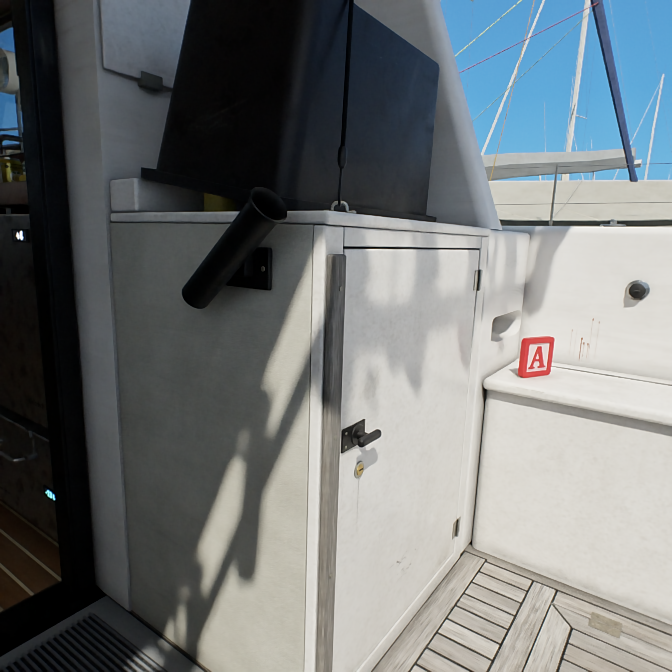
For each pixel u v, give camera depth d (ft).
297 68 2.275
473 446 4.138
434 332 3.173
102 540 3.621
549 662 3.225
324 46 2.328
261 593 2.682
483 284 3.781
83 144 3.025
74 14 2.886
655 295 4.154
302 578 2.479
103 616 3.491
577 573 3.900
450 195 3.874
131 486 3.307
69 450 3.428
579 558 3.875
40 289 3.291
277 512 2.516
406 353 2.891
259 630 2.738
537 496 3.997
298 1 2.234
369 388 2.598
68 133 3.104
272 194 2.053
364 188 2.846
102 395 3.324
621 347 4.355
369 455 2.700
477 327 3.807
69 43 2.957
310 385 2.269
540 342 4.070
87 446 3.548
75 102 3.010
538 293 4.693
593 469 3.721
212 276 2.225
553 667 3.188
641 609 3.668
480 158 3.902
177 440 2.928
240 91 2.454
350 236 2.256
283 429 2.406
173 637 3.273
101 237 3.057
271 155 2.364
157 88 3.097
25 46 2.908
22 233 3.676
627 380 4.108
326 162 2.523
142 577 3.395
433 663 3.187
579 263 4.453
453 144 3.799
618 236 4.248
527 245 4.600
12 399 4.246
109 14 2.820
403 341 2.838
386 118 2.873
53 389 3.333
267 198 2.061
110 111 2.935
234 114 2.485
